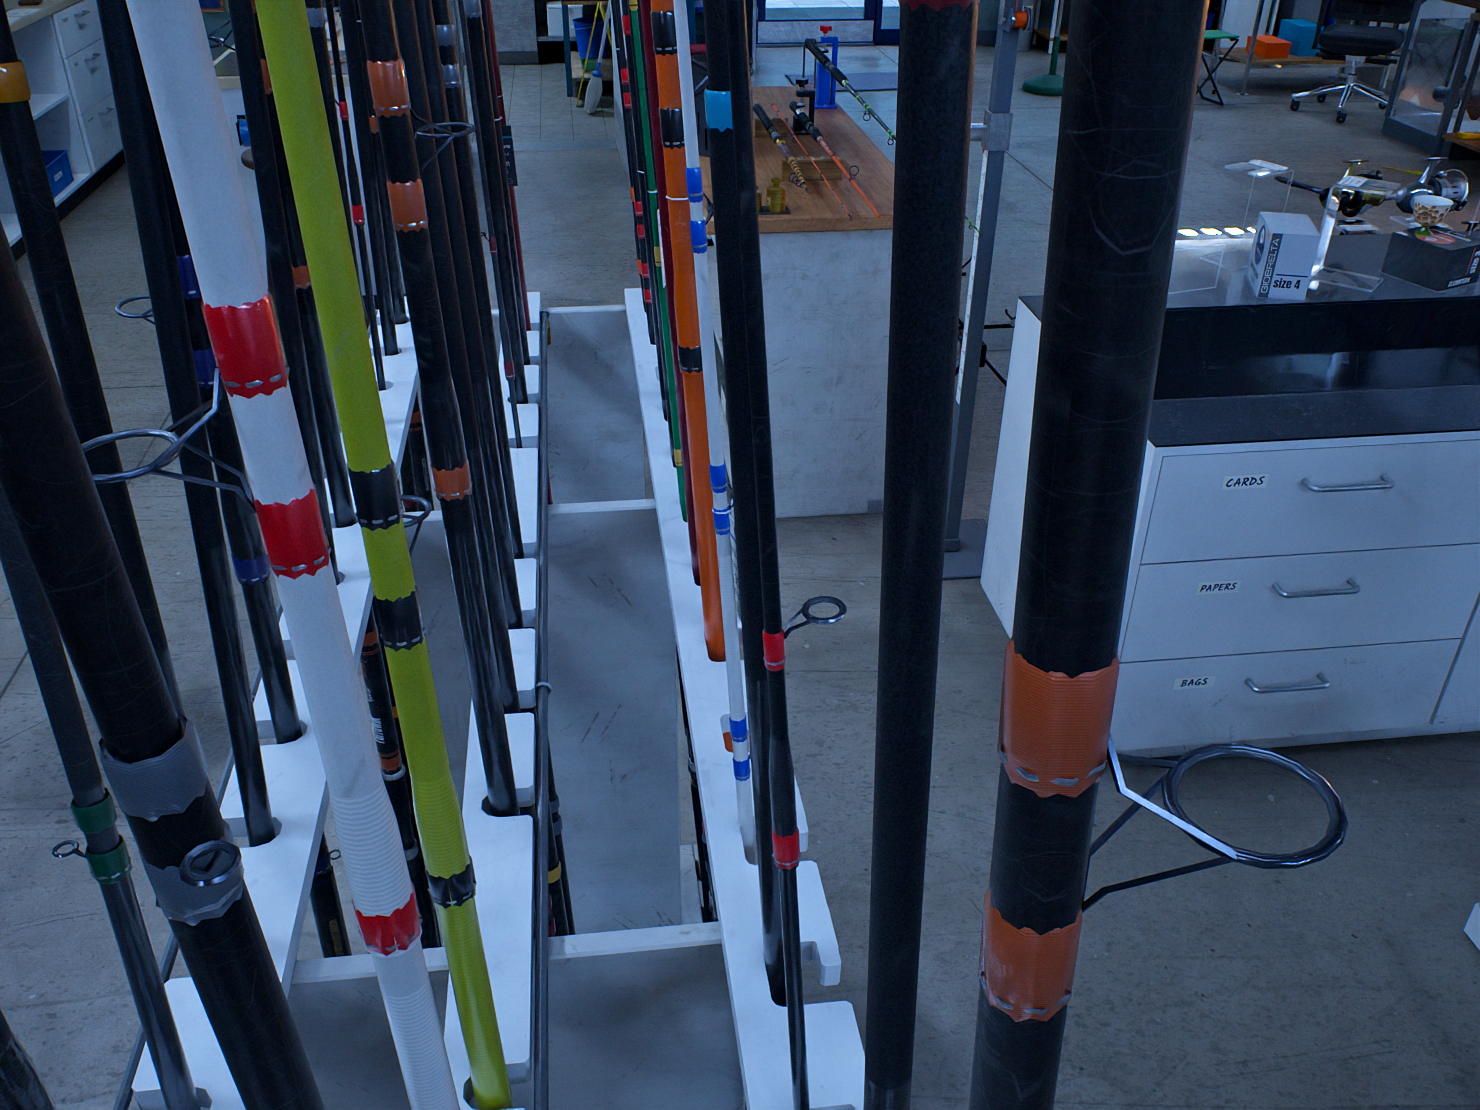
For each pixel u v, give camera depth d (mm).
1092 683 196
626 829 1486
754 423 445
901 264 279
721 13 468
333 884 1024
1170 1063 2104
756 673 630
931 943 2318
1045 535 186
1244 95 8739
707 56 481
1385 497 2410
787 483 3597
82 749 551
